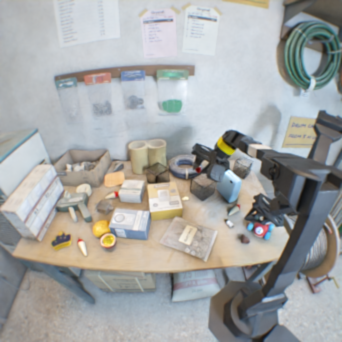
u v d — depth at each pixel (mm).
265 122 885
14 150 575
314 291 989
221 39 623
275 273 250
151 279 918
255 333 286
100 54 627
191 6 531
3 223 658
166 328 889
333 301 918
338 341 692
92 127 844
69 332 783
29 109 727
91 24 537
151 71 687
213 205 724
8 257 893
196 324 913
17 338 662
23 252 479
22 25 472
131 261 516
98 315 909
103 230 568
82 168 840
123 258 522
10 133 686
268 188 1212
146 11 534
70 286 735
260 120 878
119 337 816
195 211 696
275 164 228
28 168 672
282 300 279
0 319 683
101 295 1023
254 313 287
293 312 916
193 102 807
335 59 561
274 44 626
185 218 667
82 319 868
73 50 595
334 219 1169
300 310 918
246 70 711
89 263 494
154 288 1040
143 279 912
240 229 627
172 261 525
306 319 859
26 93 671
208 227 635
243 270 1206
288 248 226
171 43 628
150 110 819
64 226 597
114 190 775
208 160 568
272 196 1272
